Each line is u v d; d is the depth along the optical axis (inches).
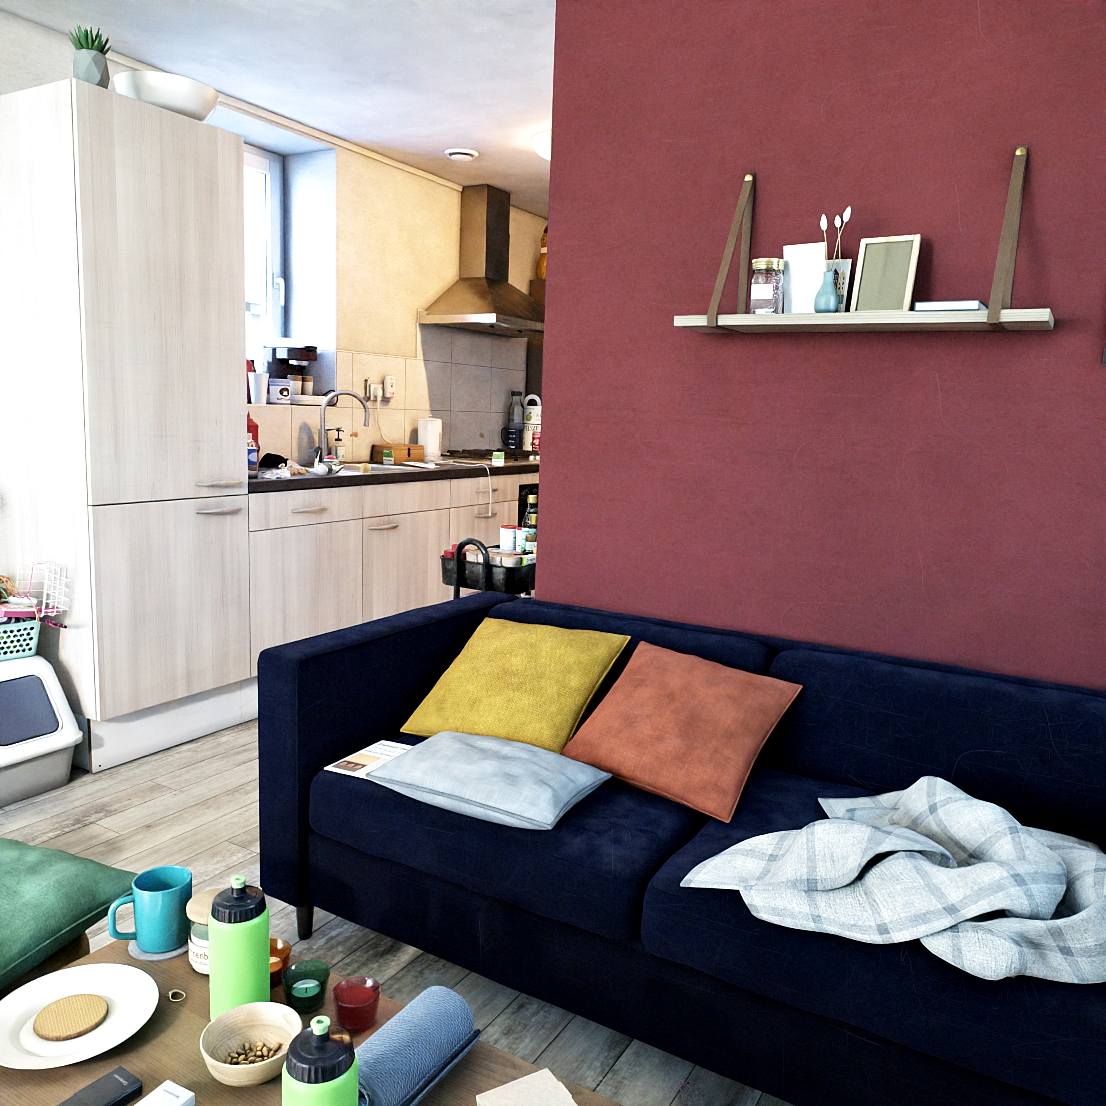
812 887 57.75
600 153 96.35
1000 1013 50.33
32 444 113.87
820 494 88.70
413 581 163.61
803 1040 57.16
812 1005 55.78
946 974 52.42
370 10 111.85
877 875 55.82
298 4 110.95
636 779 73.90
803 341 87.88
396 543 158.40
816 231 86.13
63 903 52.25
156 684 119.72
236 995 44.80
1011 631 81.50
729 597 94.61
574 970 65.46
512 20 113.12
